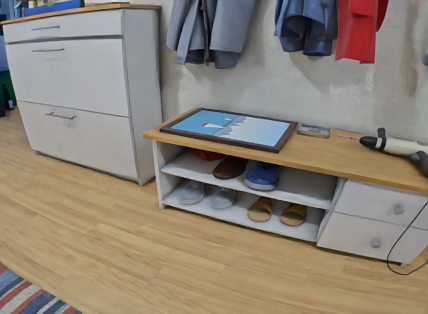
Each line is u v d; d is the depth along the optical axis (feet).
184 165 3.797
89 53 3.529
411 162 2.753
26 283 2.622
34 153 5.613
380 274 2.899
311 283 2.861
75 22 3.337
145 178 4.696
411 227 2.588
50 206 4.023
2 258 2.941
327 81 3.337
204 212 3.773
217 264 3.159
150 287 2.802
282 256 3.276
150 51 3.790
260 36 3.351
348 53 2.390
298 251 3.349
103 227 3.679
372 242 2.886
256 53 3.497
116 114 3.923
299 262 3.175
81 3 3.164
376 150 3.010
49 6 3.371
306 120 3.728
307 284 2.850
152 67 3.956
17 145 5.953
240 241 3.528
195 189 4.012
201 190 4.034
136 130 4.102
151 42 3.736
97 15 3.157
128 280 2.874
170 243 3.466
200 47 3.183
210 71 3.886
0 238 3.266
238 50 3.234
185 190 4.011
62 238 3.415
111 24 3.159
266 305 2.602
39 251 3.150
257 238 3.580
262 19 3.217
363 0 2.147
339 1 2.421
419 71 2.797
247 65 3.634
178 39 3.350
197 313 2.506
